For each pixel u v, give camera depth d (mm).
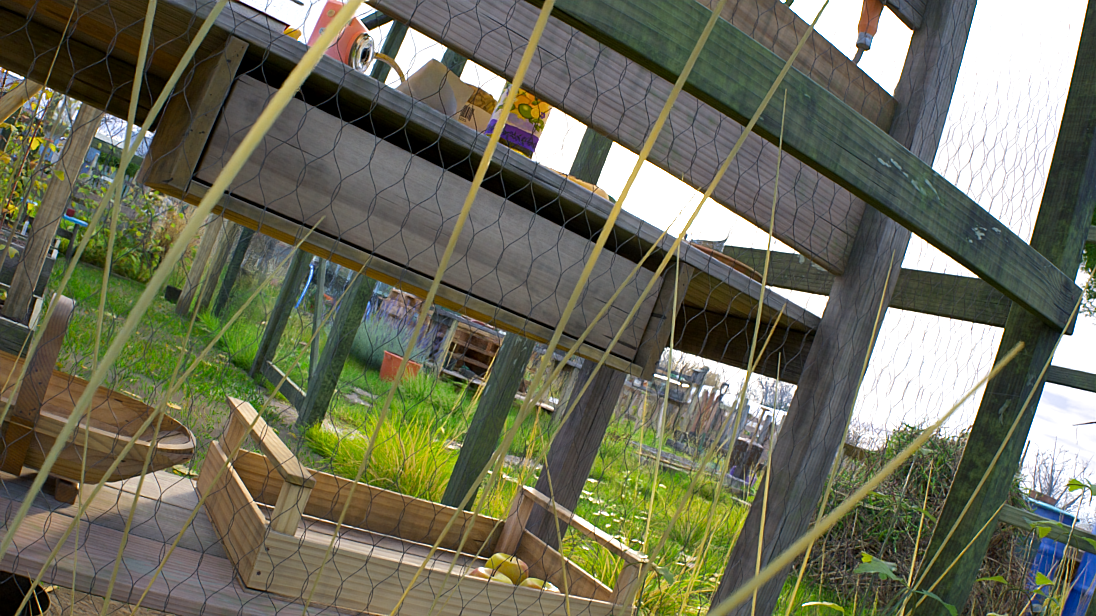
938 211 892
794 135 766
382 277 1010
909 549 3718
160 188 957
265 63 795
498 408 2234
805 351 1153
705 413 14538
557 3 629
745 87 730
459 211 877
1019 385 1096
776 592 1089
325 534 1169
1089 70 1140
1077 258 1122
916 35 1144
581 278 369
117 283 5819
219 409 3099
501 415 2242
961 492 1115
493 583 999
